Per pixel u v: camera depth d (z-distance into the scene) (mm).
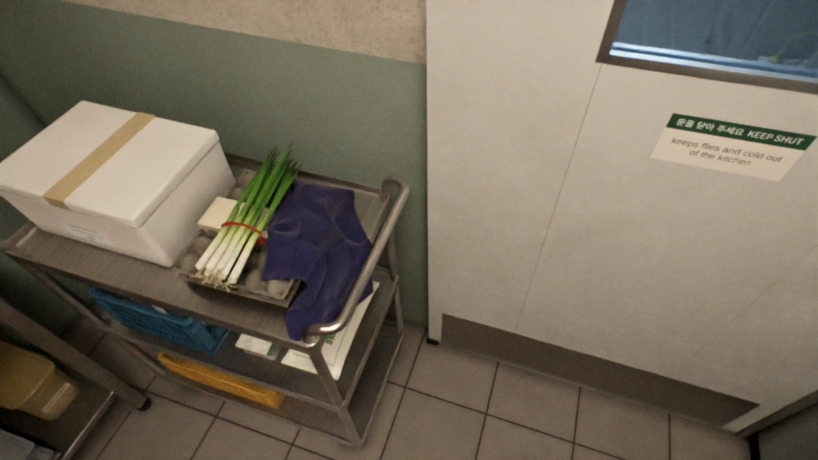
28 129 1524
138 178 912
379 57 933
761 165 793
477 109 890
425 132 1046
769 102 712
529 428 1577
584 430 1571
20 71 1371
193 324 1124
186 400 1659
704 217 915
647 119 795
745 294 1041
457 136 957
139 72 1204
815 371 1170
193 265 922
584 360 1502
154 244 917
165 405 1650
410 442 1556
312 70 1014
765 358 1194
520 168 969
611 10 682
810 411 1292
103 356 1770
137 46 1134
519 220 1092
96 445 1573
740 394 1360
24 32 1231
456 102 893
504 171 989
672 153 829
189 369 1448
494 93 851
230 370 1181
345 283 925
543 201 1020
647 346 1325
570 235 1076
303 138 1195
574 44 737
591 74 766
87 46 1193
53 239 1038
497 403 1631
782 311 1045
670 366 1366
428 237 1262
